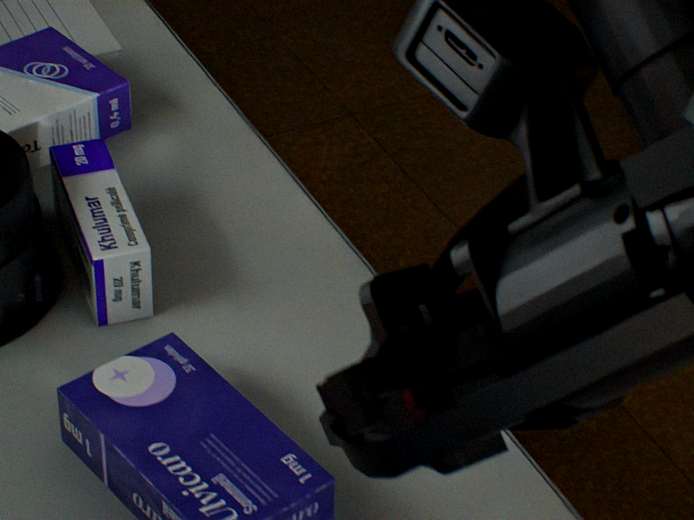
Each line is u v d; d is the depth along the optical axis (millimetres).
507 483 725
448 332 482
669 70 418
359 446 439
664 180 426
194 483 674
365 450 439
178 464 681
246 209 872
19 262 776
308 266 837
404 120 2599
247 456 687
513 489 722
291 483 676
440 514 709
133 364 728
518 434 2063
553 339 462
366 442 528
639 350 439
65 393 712
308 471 681
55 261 828
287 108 2613
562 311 457
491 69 469
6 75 907
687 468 2028
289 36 2783
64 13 1020
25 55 924
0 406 750
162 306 808
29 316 795
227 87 2654
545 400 440
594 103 2659
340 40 2780
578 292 452
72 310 803
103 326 795
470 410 437
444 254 492
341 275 832
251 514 662
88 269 784
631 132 2598
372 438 525
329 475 680
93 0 1035
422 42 484
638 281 439
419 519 706
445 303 477
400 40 488
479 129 474
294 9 2854
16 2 1028
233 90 2647
